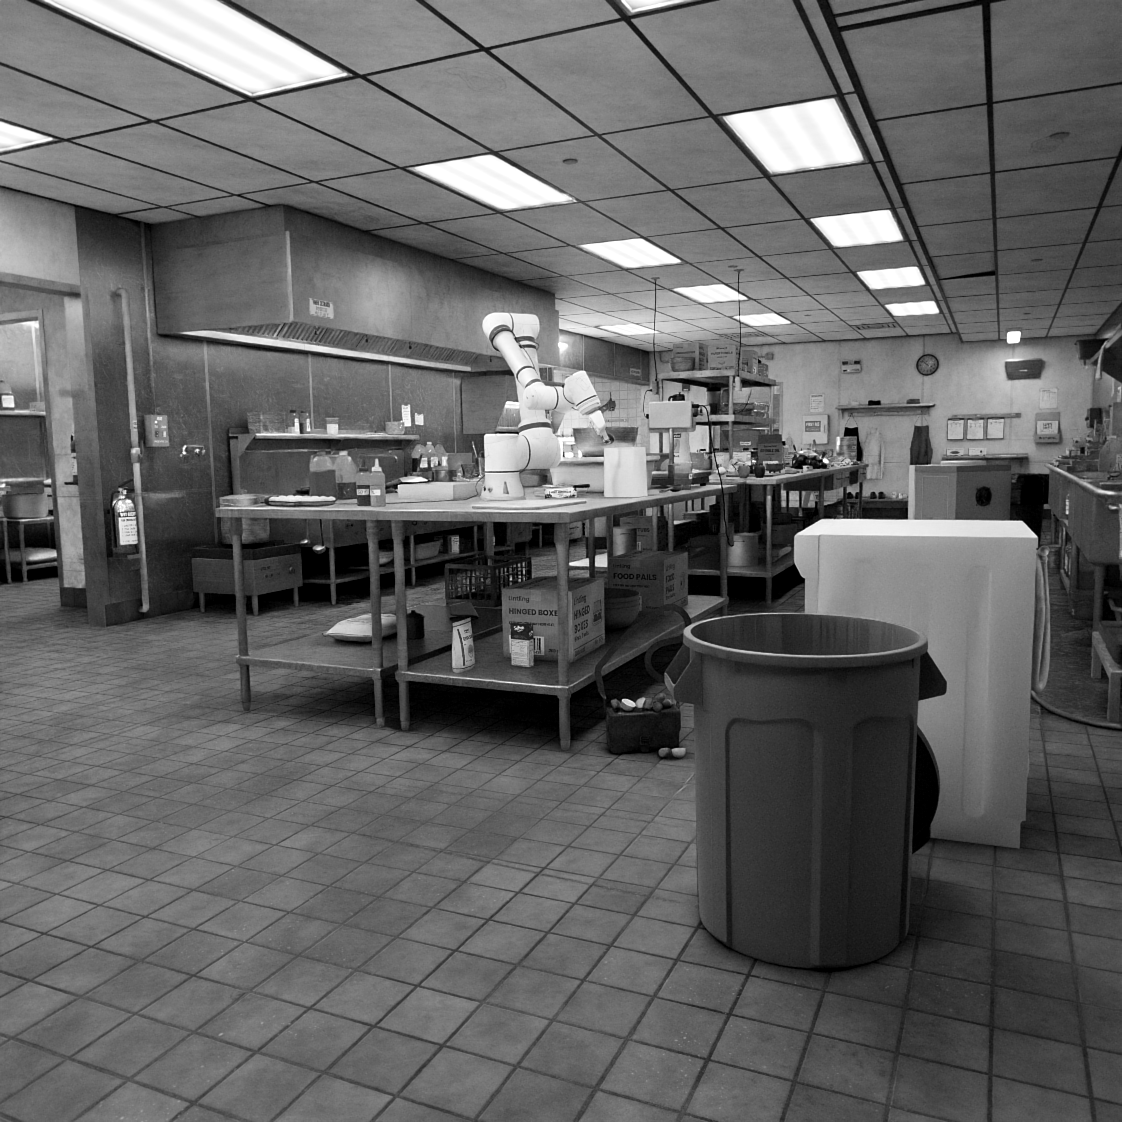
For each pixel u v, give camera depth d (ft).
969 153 16.407
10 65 13.148
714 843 7.181
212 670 16.933
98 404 21.162
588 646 13.855
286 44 12.715
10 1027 6.386
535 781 10.948
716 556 25.839
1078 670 15.758
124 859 9.027
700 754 7.350
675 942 7.326
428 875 8.566
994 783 8.905
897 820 6.966
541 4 11.638
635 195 20.464
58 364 23.740
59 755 12.233
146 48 12.677
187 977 6.960
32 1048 6.154
